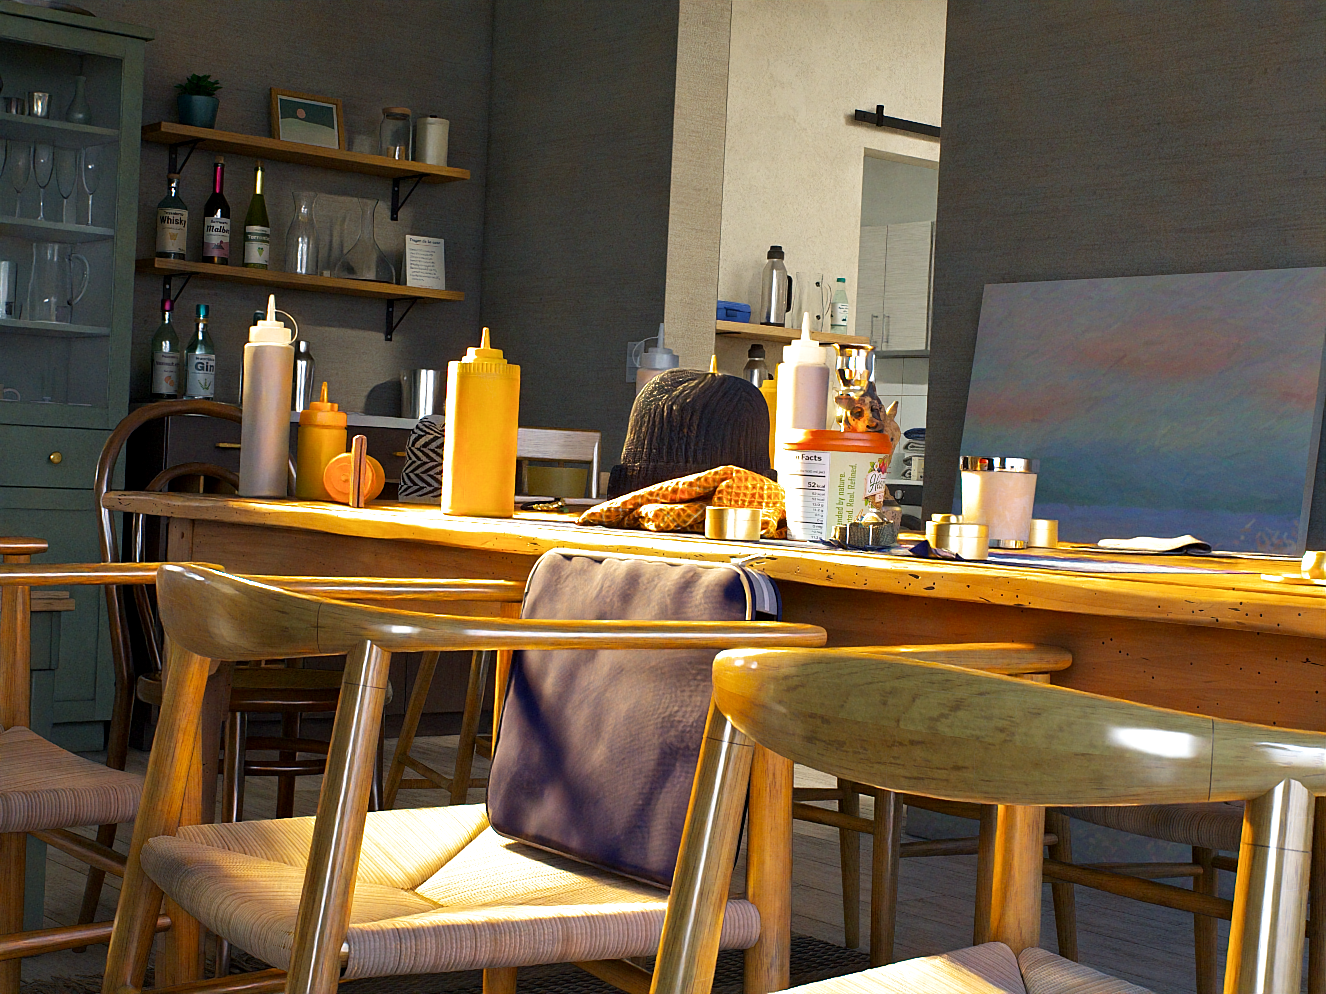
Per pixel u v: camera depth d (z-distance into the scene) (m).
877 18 7.768
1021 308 4.843
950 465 5.053
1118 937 3.833
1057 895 3.216
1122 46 4.687
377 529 2.430
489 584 2.192
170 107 5.940
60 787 2.321
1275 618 1.483
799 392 2.724
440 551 2.447
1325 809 2.352
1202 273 4.463
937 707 1.154
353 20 6.317
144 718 5.555
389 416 6.455
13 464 5.287
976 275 5.007
